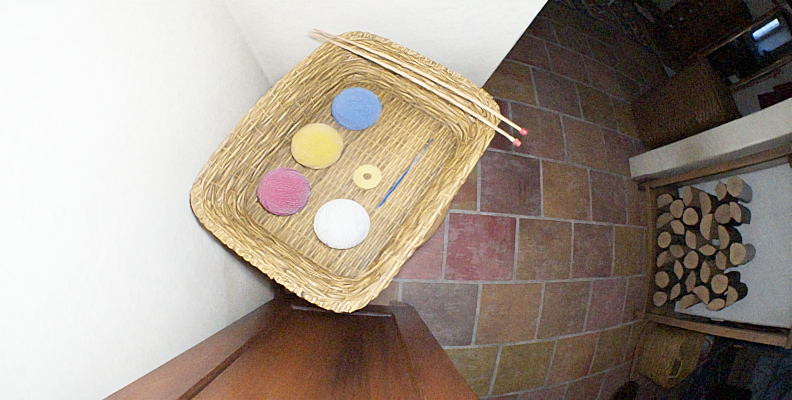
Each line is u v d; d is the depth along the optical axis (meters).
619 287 0.889
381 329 0.527
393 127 0.408
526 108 0.939
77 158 0.124
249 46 0.386
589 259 0.888
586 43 1.053
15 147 0.052
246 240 0.296
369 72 0.389
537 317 0.844
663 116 0.801
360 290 0.291
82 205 0.137
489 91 0.932
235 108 0.407
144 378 0.170
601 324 0.863
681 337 0.669
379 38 0.309
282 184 0.320
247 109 0.453
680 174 0.698
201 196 0.273
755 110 0.625
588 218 0.907
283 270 0.283
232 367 0.275
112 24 0.105
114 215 0.181
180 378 0.201
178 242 0.299
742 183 0.404
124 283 0.192
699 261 0.608
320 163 0.347
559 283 0.866
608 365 0.845
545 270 0.866
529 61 0.977
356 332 0.496
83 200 0.138
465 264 0.845
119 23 0.112
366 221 0.341
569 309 0.858
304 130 0.334
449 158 0.412
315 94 0.367
